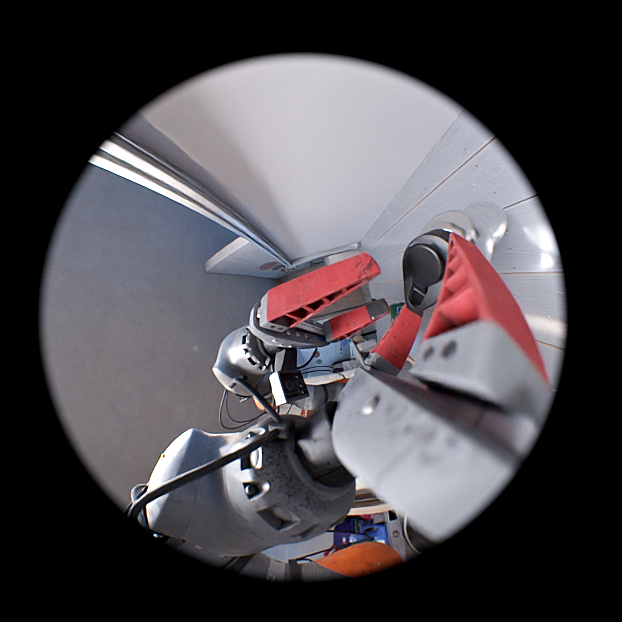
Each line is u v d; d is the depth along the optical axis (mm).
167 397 423
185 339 760
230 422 867
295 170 139
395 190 184
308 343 147
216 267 1142
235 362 182
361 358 1421
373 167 119
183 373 642
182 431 386
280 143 69
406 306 90
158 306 537
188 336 799
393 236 347
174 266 690
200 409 644
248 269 1754
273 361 160
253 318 102
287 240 502
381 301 123
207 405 732
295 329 137
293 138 62
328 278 75
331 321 169
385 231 382
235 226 248
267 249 475
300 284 86
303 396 128
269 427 51
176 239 665
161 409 334
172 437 288
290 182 173
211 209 150
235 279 1705
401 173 112
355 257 70
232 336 207
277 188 184
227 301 1457
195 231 901
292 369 152
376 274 61
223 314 1340
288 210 286
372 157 91
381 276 591
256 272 2114
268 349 161
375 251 551
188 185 68
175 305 706
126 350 238
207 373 888
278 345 140
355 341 1841
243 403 1181
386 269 511
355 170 139
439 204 95
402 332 86
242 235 296
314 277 82
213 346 1073
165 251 568
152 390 335
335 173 154
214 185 110
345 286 68
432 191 89
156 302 519
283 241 501
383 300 121
